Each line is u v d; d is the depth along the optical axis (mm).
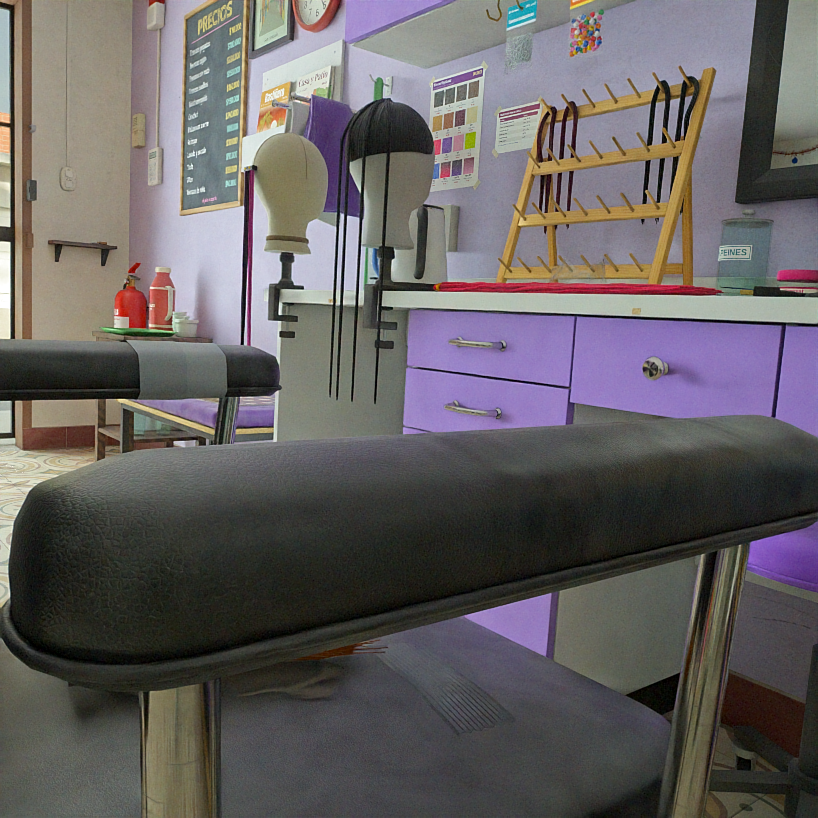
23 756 422
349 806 399
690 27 1539
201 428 2346
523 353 1317
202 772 208
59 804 383
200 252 3348
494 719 490
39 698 480
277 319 1910
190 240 3425
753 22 1441
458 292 1406
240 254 3060
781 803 1281
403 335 2233
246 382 781
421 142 1534
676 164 1432
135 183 3924
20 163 3690
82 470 194
